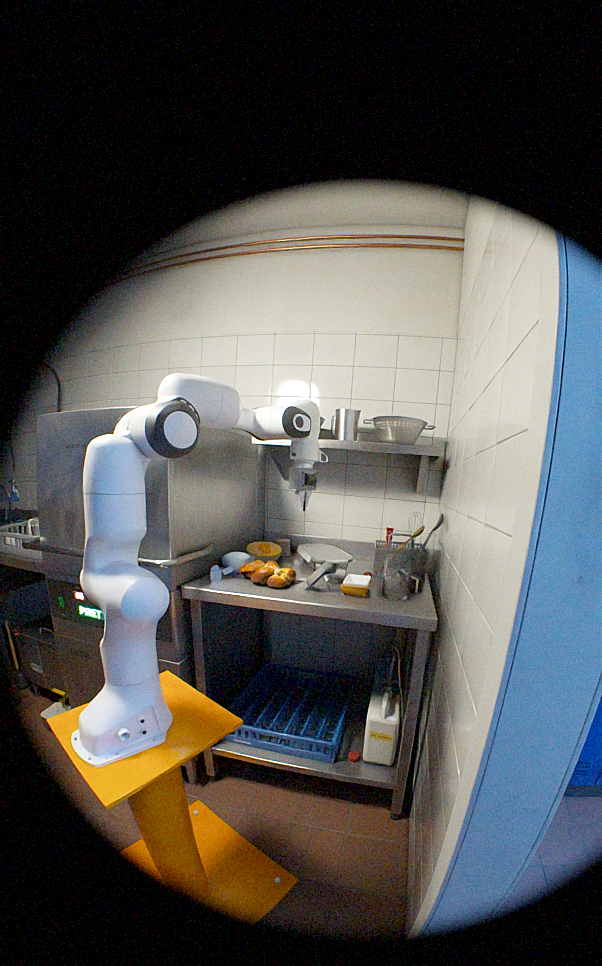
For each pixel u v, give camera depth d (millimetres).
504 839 478
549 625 396
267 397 1606
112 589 554
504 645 419
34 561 1187
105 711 607
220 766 1412
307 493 1063
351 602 1084
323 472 1650
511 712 427
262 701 1584
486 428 709
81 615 1142
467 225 1203
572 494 361
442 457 1563
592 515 363
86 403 1735
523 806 459
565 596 386
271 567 1175
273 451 1421
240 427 899
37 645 1464
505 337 587
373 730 1241
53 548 1012
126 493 564
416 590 1240
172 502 1015
